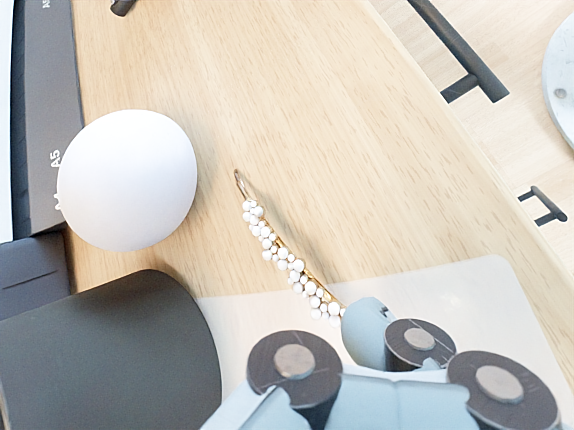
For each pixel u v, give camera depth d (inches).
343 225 4.31
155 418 3.39
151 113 5.86
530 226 3.17
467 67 7.11
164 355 3.99
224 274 5.11
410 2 8.33
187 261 5.60
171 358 4.02
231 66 6.28
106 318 4.09
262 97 5.68
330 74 5.08
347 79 4.90
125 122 5.24
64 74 9.60
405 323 2.67
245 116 5.78
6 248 6.63
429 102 4.15
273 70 5.71
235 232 5.23
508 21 30.11
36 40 10.47
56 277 7.00
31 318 3.81
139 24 8.48
